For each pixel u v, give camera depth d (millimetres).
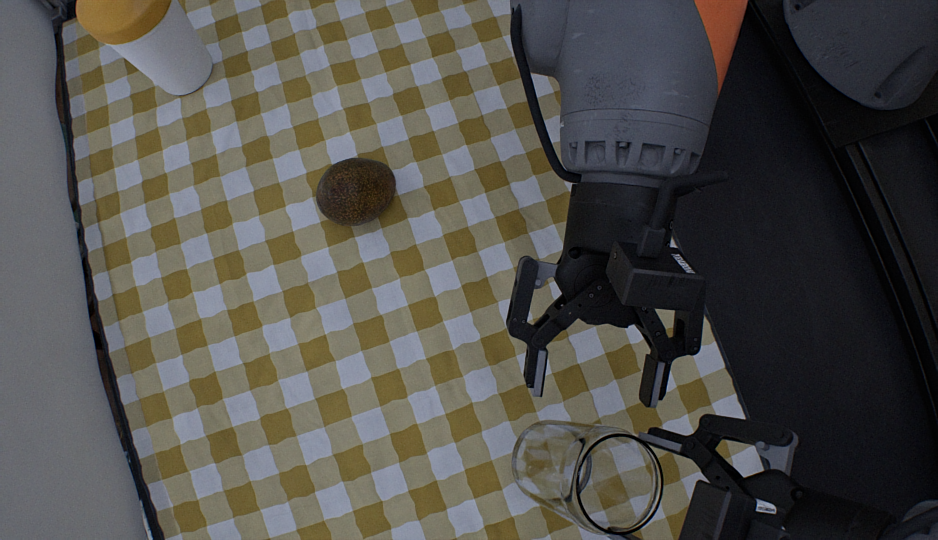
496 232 567
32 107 534
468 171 579
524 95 597
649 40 277
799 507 234
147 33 466
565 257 347
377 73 600
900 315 543
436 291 554
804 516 228
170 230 563
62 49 607
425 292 554
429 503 515
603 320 351
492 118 591
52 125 568
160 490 512
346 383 536
